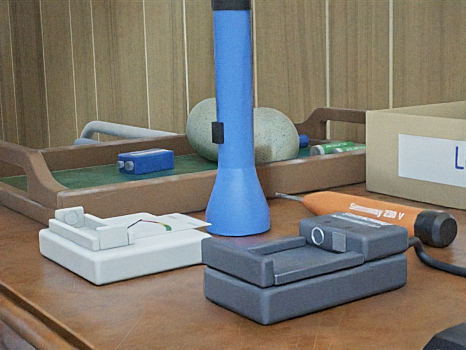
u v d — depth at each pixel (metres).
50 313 0.368
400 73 0.865
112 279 0.408
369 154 0.622
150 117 1.342
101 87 1.486
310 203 0.545
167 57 1.273
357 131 0.931
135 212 0.542
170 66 1.268
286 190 0.616
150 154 0.701
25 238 0.510
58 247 0.441
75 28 1.552
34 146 1.811
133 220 0.481
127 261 0.412
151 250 0.420
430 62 0.829
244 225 0.498
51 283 0.414
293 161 0.618
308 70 0.991
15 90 1.872
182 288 0.399
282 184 0.613
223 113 0.498
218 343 0.326
